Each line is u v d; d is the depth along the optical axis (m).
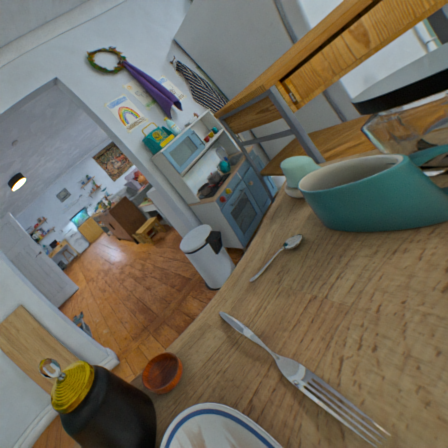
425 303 0.194
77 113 3.767
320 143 0.886
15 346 1.220
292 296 0.251
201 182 1.620
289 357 0.206
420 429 0.159
